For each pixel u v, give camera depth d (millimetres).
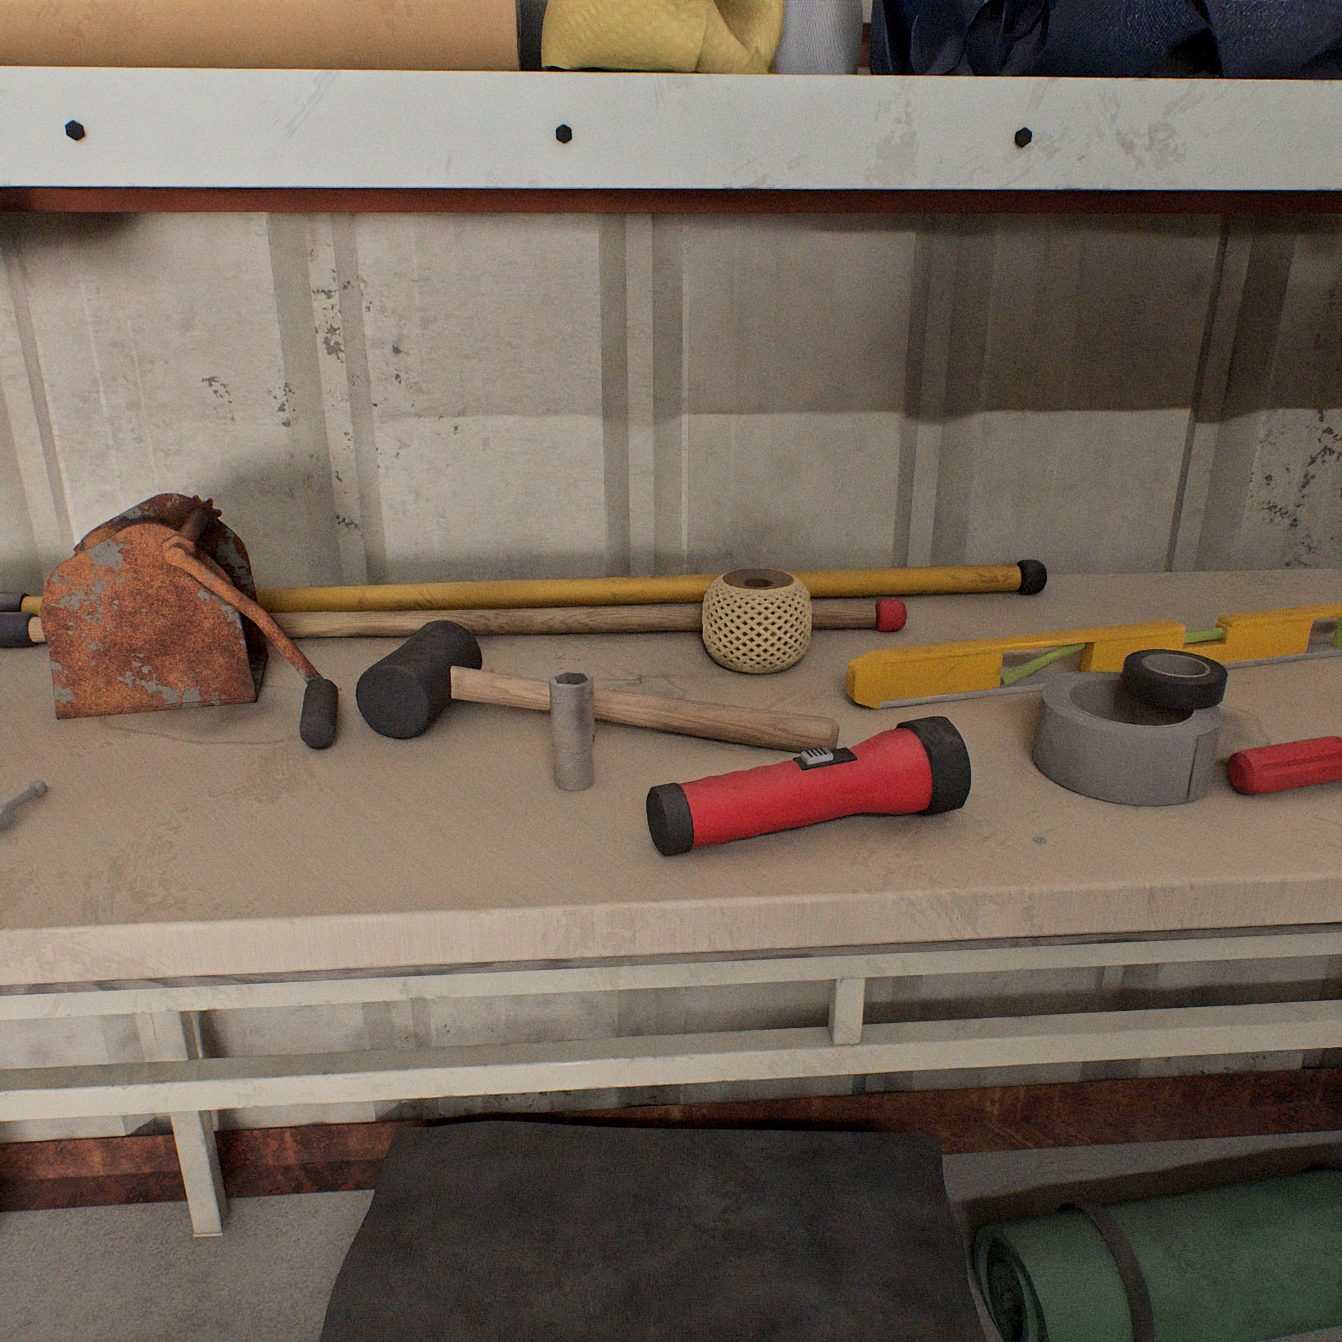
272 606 1029
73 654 824
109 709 845
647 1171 1248
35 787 712
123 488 1130
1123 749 707
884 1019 1489
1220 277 1170
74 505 1131
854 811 679
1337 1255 1196
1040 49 810
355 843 674
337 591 1037
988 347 1146
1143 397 1179
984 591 1112
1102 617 1057
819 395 1151
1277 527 1245
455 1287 1118
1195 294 1144
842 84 745
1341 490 1235
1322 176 790
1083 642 887
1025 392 1166
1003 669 935
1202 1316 1160
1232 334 1195
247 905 614
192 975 609
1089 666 900
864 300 1120
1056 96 758
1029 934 643
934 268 1145
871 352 1139
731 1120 1482
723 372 1135
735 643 903
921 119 756
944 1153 1467
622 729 825
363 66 765
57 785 742
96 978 605
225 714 848
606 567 1199
